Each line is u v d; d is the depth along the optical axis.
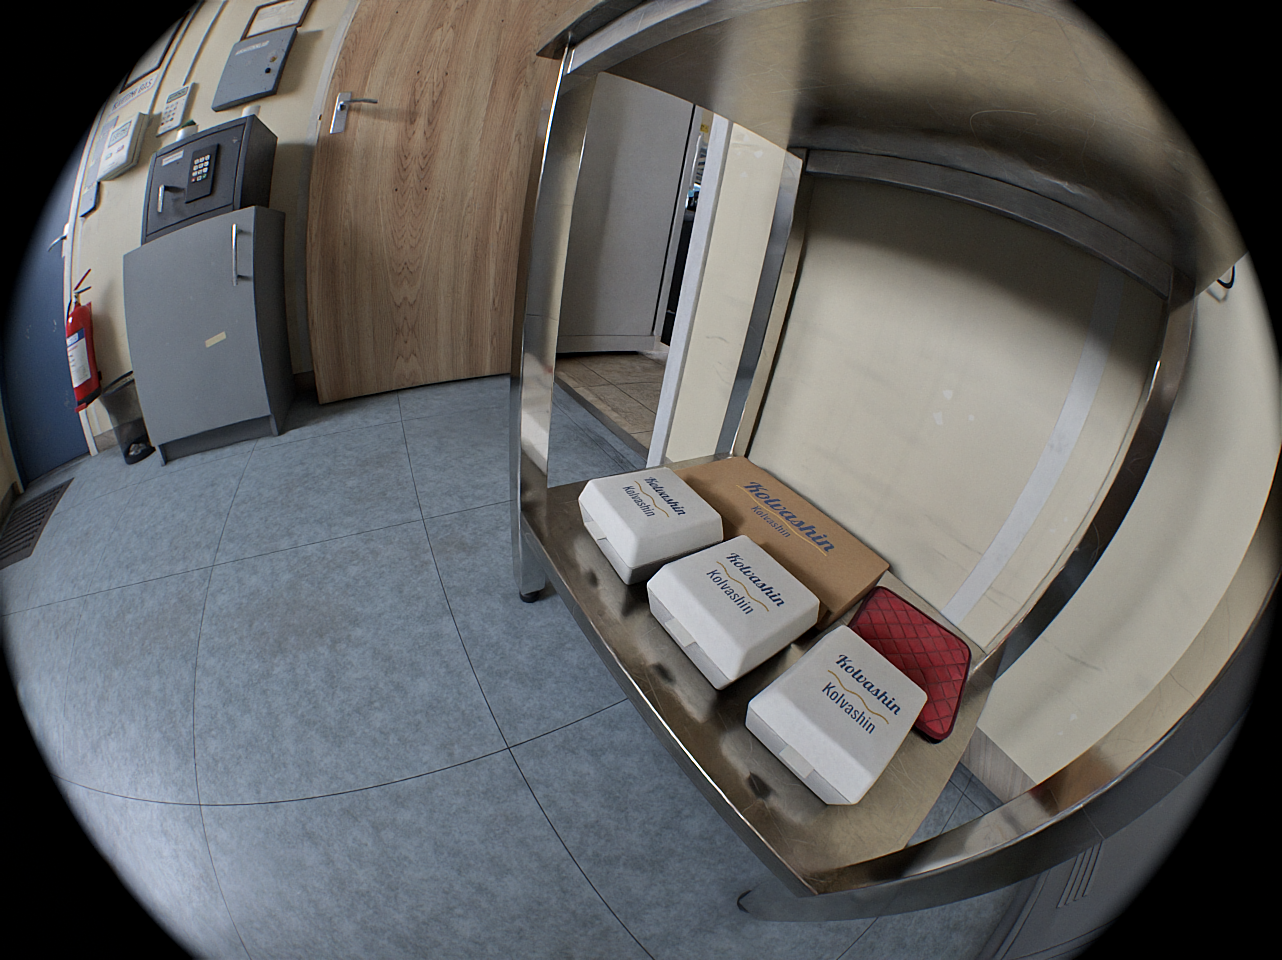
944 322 0.393
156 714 0.206
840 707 0.255
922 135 0.234
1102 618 0.236
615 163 1.345
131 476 0.549
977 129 0.163
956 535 0.434
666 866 0.312
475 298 1.256
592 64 0.220
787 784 0.256
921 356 0.435
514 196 1.115
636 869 0.306
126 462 0.570
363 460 0.879
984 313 0.342
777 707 0.266
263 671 0.380
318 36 0.366
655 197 1.530
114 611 0.263
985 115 0.134
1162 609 0.147
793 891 0.185
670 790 0.401
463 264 1.160
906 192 0.368
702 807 0.383
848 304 0.507
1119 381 0.202
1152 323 0.136
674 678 0.343
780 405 0.659
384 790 0.320
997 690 0.370
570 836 0.333
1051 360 0.280
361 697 0.416
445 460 0.940
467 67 0.710
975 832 0.095
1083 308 0.221
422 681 0.468
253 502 0.658
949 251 0.353
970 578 0.417
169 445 0.652
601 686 0.524
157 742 0.172
